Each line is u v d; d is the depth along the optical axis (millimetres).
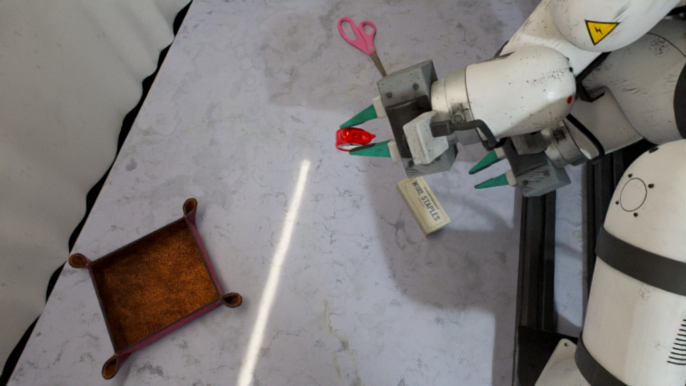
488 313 618
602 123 462
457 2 860
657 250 243
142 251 648
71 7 568
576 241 662
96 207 680
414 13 847
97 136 663
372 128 741
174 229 651
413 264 646
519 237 664
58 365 587
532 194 536
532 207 642
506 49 412
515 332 603
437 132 332
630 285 259
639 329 254
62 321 610
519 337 562
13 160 532
